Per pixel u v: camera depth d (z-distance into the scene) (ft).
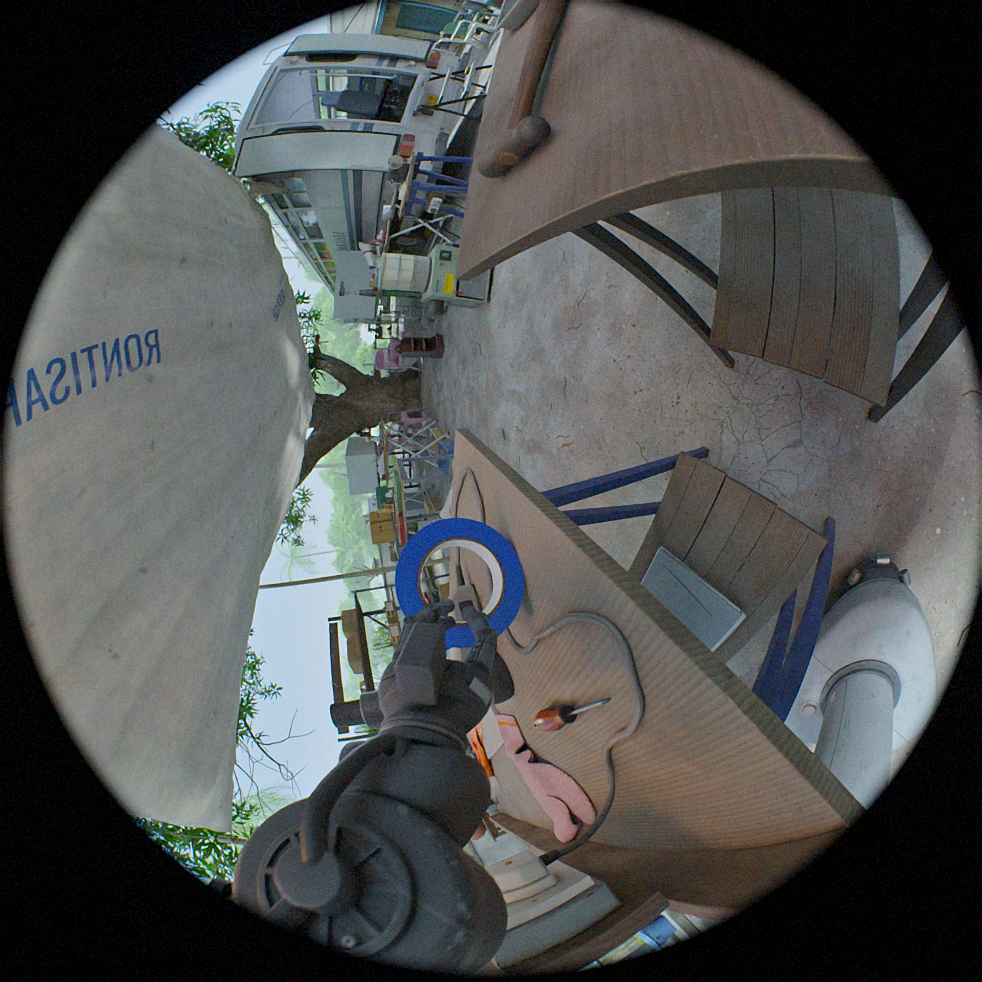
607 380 3.387
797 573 1.023
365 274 11.752
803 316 0.793
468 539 0.833
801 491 1.399
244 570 4.475
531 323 4.771
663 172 0.183
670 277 2.165
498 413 6.479
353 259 10.966
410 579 0.715
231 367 3.719
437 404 11.841
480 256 0.744
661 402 2.697
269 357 5.612
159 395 1.892
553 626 0.668
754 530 1.343
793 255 0.675
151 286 1.145
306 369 9.600
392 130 4.035
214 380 3.176
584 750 0.565
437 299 5.953
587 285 3.322
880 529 0.702
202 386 2.845
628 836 0.319
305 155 3.369
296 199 8.636
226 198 1.945
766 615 1.191
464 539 0.828
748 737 0.190
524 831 0.880
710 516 1.672
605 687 0.511
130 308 0.923
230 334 3.419
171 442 2.332
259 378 5.282
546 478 4.979
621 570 0.536
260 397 5.528
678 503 1.936
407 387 15.179
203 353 2.714
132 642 1.059
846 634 0.589
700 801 0.206
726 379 1.943
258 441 5.807
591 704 0.499
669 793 0.277
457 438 1.322
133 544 1.501
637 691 0.407
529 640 0.844
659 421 2.763
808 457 1.320
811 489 1.311
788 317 0.888
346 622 6.215
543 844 0.584
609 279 2.941
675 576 1.896
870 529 0.790
